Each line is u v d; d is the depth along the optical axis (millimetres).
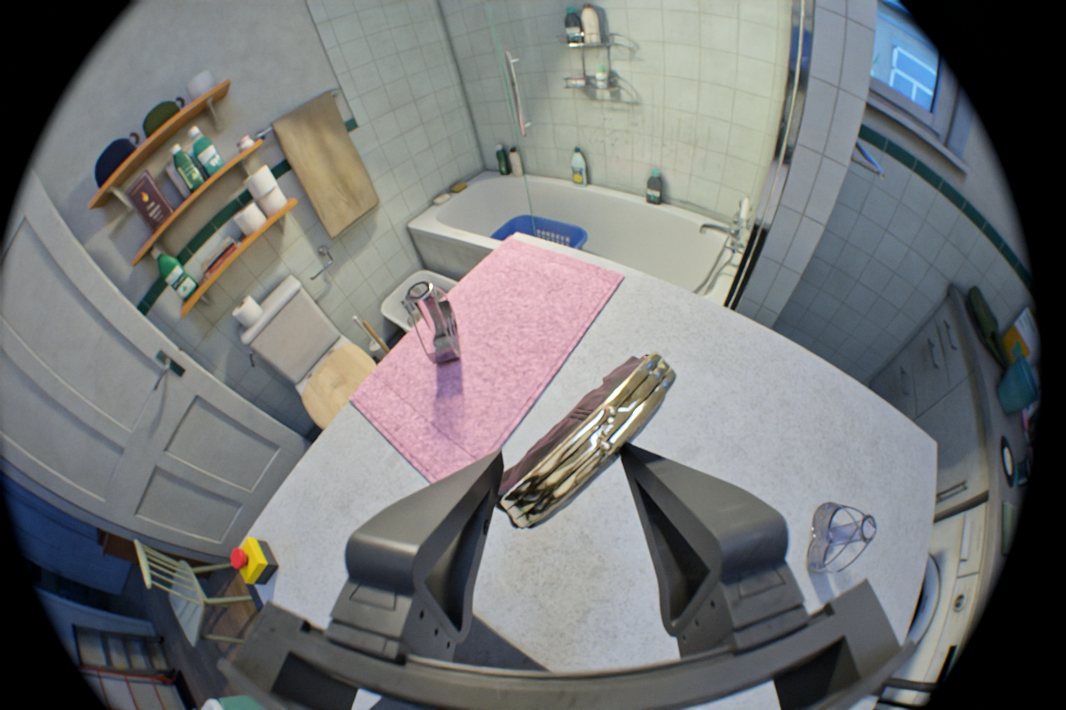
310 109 831
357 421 572
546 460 102
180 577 701
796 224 463
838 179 318
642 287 619
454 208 1760
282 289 1139
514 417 512
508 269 719
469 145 1685
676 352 521
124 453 570
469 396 550
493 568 391
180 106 392
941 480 306
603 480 432
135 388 612
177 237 691
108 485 486
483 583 380
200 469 948
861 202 598
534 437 491
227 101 576
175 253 710
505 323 627
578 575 366
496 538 415
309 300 1216
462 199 1776
